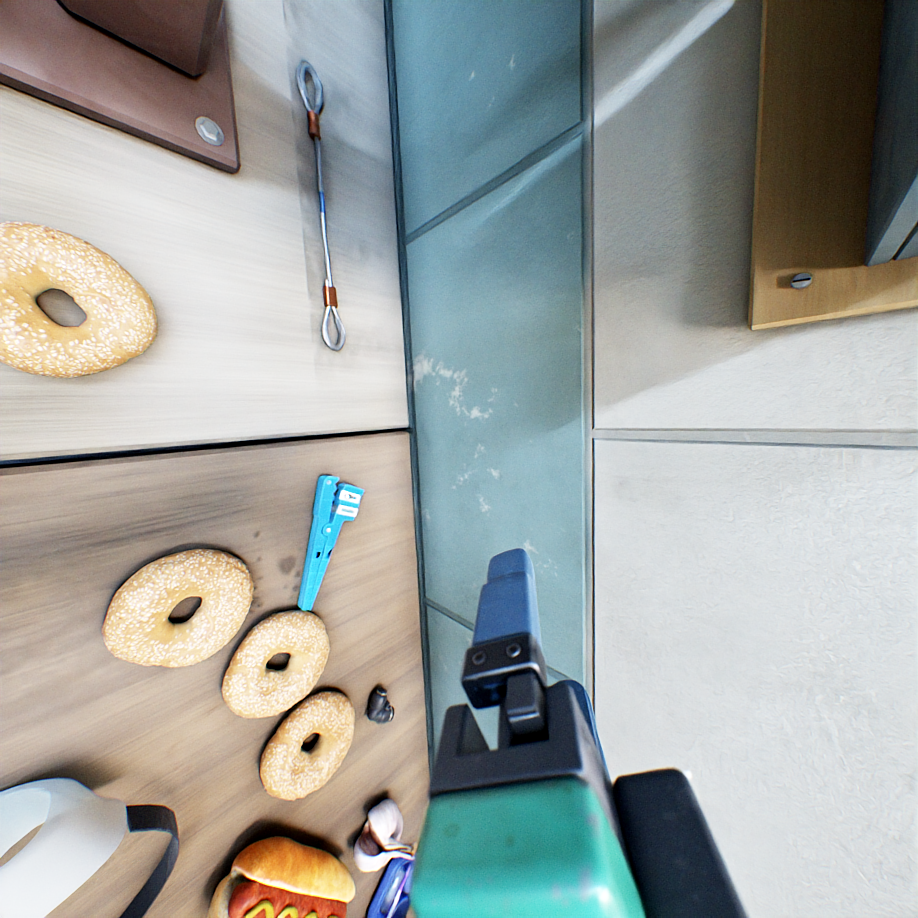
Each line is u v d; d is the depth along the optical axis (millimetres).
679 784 76
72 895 234
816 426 179
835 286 162
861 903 186
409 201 387
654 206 220
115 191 234
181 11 204
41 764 221
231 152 266
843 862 190
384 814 386
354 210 358
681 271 214
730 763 223
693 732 237
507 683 84
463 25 310
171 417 260
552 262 273
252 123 289
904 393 158
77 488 227
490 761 73
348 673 376
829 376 174
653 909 62
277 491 316
